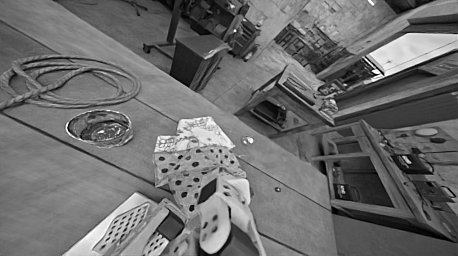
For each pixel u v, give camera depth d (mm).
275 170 495
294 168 559
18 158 215
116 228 205
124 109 343
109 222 215
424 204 1161
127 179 268
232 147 450
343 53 6982
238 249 79
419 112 2443
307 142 2386
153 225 152
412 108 2444
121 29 1606
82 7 1488
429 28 3579
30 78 266
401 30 4544
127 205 237
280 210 409
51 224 196
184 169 245
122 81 385
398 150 1776
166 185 296
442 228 1040
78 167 243
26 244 178
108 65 391
